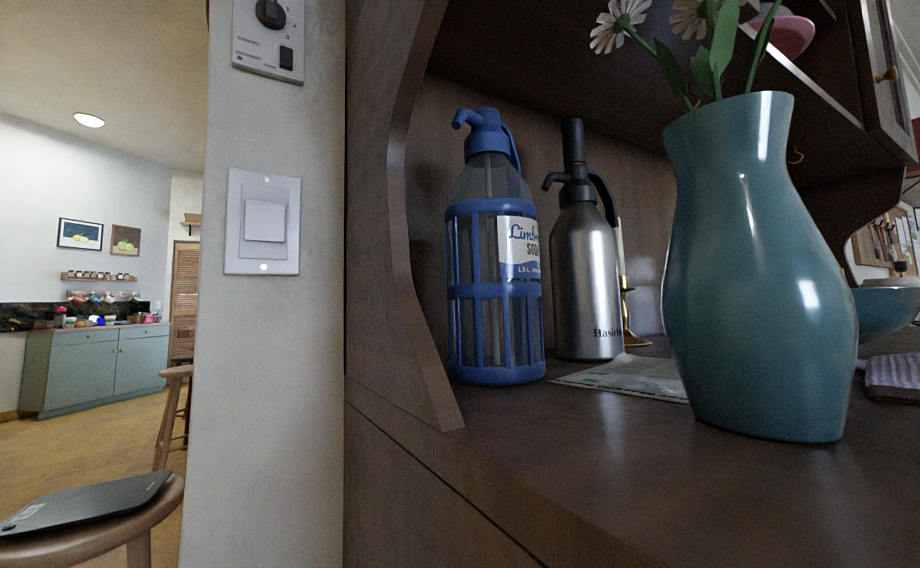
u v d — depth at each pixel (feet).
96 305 13.953
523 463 0.579
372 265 1.145
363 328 1.207
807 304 0.609
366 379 1.164
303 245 1.398
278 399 1.293
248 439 1.233
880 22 3.387
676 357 0.770
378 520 1.031
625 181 2.546
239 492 1.205
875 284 2.850
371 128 1.204
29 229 12.484
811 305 0.608
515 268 1.139
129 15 8.314
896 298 1.433
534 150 2.079
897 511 0.440
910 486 0.496
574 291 1.537
